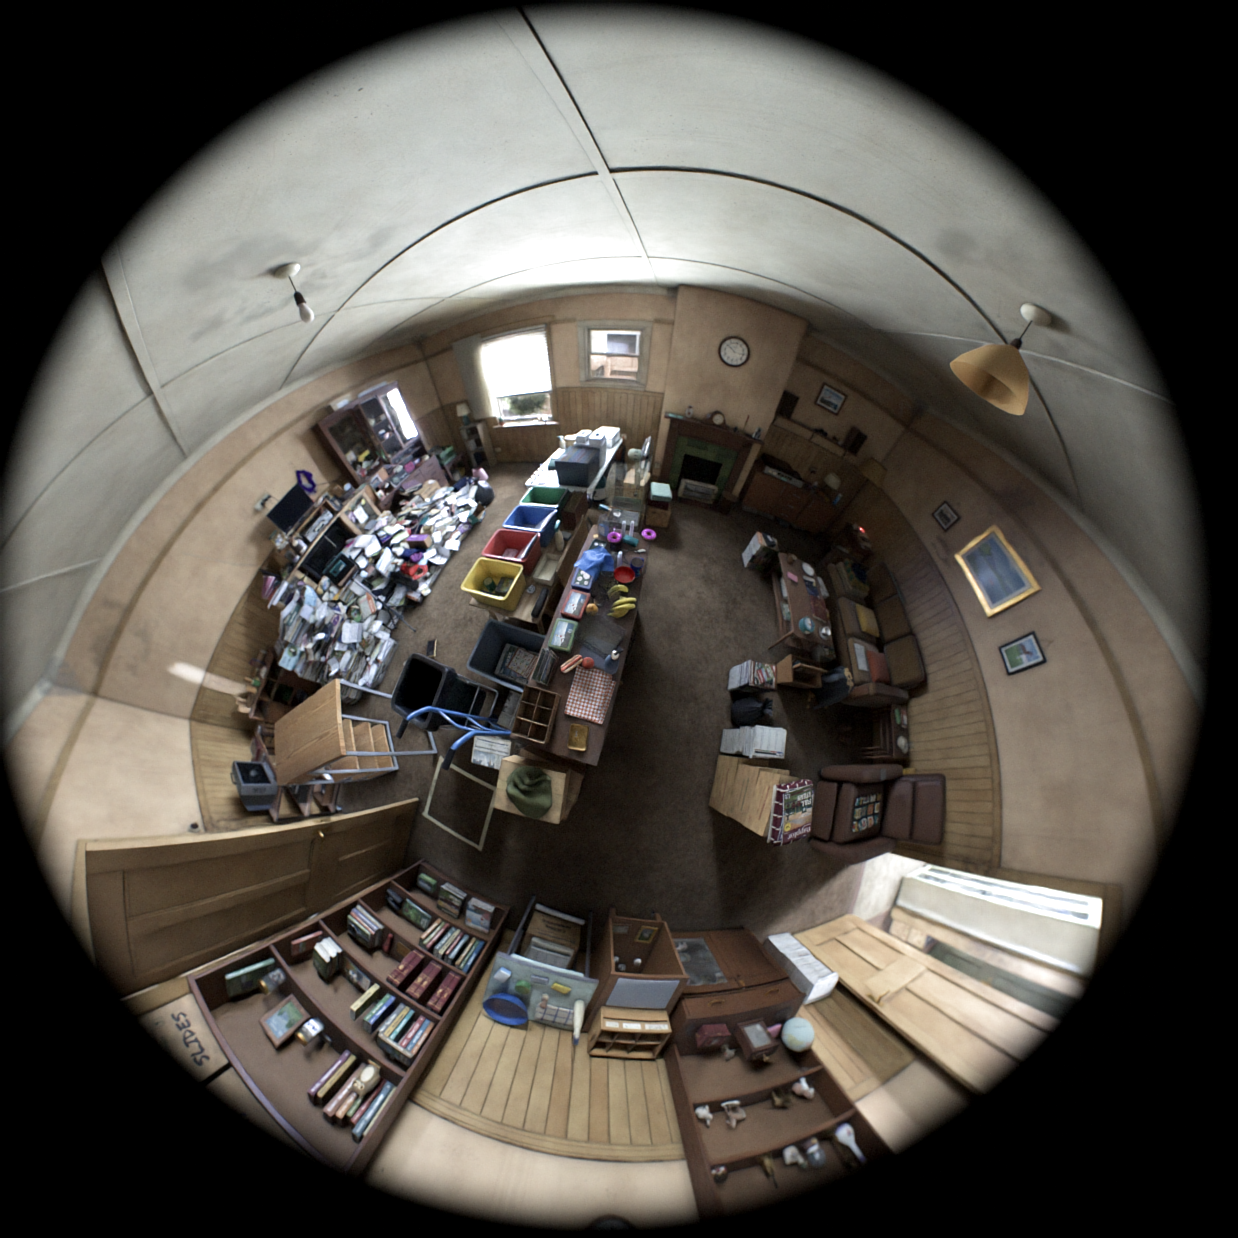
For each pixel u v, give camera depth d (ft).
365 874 1.969
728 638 6.811
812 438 6.187
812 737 5.102
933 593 3.197
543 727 3.394
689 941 2.301
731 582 7.841
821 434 5.636
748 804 3.195
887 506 5.118
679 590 7.647
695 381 5.769
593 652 3.991
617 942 2.319
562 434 10.197
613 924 2.600
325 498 4.732
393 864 2.884
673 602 7.426
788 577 6.155
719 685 6.127
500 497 10.380
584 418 9.177
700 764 5.124
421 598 7.452
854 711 5.263
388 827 3.106
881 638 5.219
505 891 3.335
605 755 5.337
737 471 8.393
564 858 3.975
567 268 2.157
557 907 3.195
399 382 5.719
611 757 5.311
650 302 3.887
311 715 2.461
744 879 3.296
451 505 8.536
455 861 3.613
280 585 3.657
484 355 6.092
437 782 4.712
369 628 6.166
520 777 2.984
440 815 4.249
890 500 4.880
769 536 6.963
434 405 8.386
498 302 3.916
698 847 4.001
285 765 1.788
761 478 7.908
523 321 4.980
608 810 4.645
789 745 5.097
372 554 6.648
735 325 3.424
